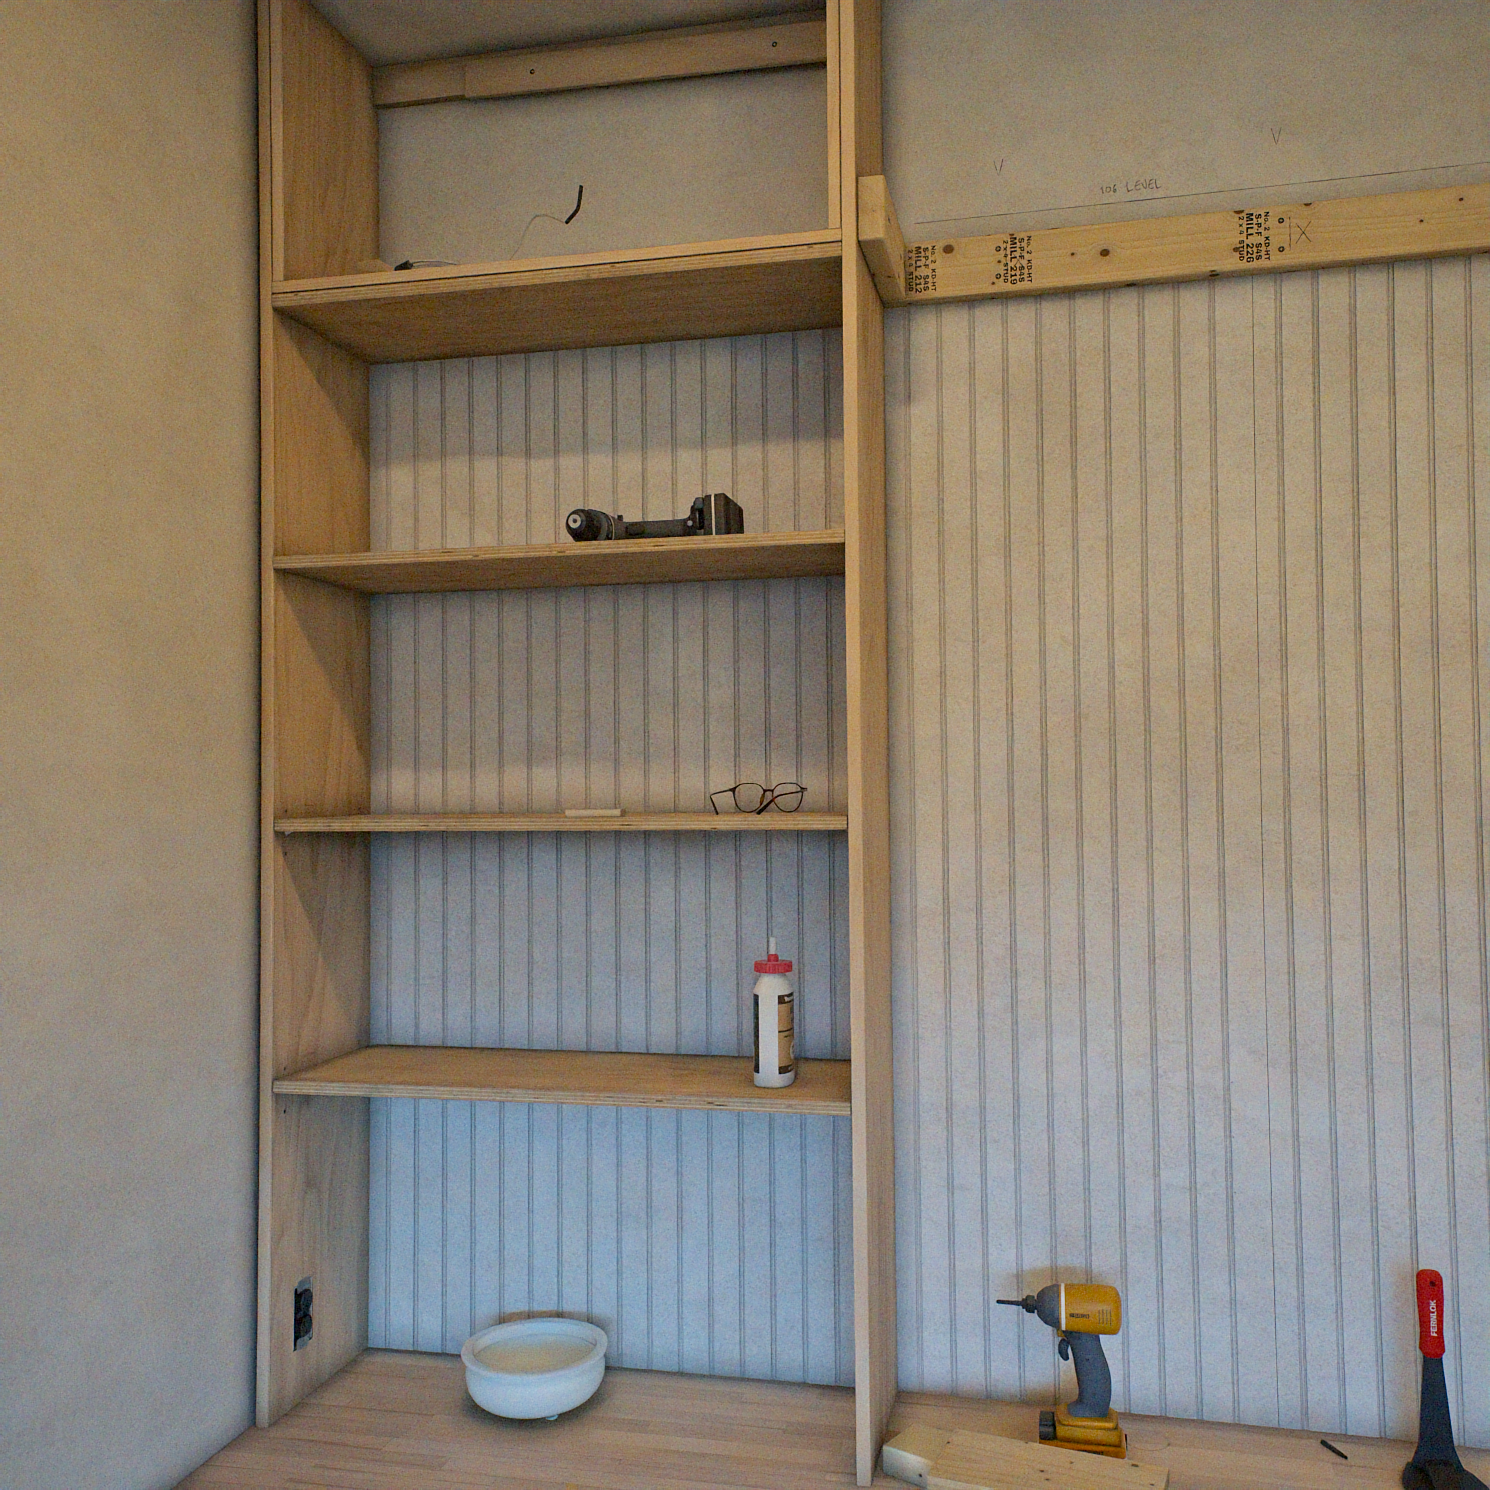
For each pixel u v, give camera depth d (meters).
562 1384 2.059
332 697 2.290
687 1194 2.264
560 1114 2.317
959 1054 2.175
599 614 2.326
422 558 2.072
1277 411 2.102
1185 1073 2.101
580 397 2.344
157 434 1.917
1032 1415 2.098
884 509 2.204
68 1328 1.729
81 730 1.761
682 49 2.293
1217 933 2.097
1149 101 2.158
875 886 2.037
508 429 2.371
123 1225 1.827
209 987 2.009
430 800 2.383
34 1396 1.675
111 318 1.832
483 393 2.382
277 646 2.135
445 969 2.370
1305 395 2.091
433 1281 2.356
